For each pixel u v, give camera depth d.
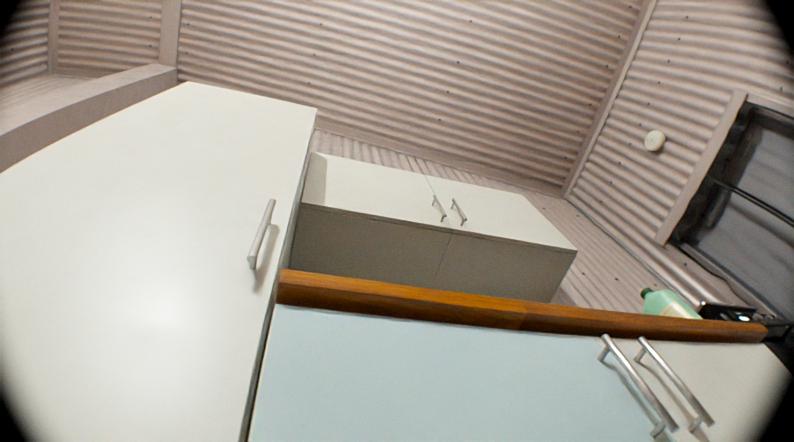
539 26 2.639
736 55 1.810
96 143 0.720
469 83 2.858
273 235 0.599
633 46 2.593
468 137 3.021
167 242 0.511
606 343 0.513
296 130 1.146
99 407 0.286
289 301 0.482
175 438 0.287
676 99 2.189
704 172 1.922
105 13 2.628
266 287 0.486
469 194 1.590
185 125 0.941
